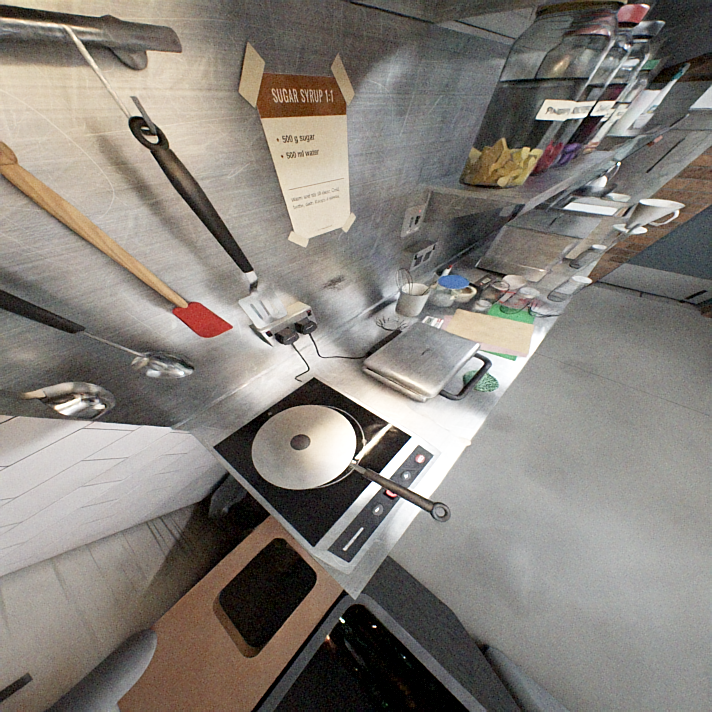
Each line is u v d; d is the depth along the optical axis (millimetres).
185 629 487
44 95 156
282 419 403
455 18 277
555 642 821
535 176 542
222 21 184
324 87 260
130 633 540
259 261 368
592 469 1206
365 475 350
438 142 455
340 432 385
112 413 384
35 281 215
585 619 857
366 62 272
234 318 419
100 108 174
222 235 234
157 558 739
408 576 843
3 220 180
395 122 357
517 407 1457
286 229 360
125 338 310
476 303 913
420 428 569
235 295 384
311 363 717
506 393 1529
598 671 778
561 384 1572
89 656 471
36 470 367
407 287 804
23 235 192
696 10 637
